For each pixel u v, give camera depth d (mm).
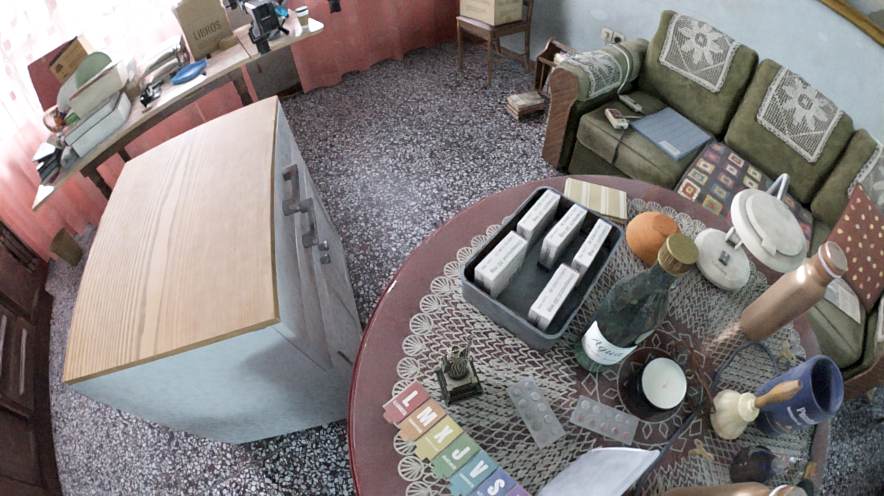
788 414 305
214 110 1953
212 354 497
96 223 1690
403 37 2627
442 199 1693
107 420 951
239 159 730
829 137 827
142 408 561
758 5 989
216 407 678
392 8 2294
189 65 1306
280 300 532
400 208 1666
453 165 1842
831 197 900
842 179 829
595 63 1330
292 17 1611
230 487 892
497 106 2194
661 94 1445
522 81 2413
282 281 574
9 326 784
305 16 1373
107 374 417
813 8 750
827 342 760
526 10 2236
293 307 588
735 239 539
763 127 1076
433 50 2812
